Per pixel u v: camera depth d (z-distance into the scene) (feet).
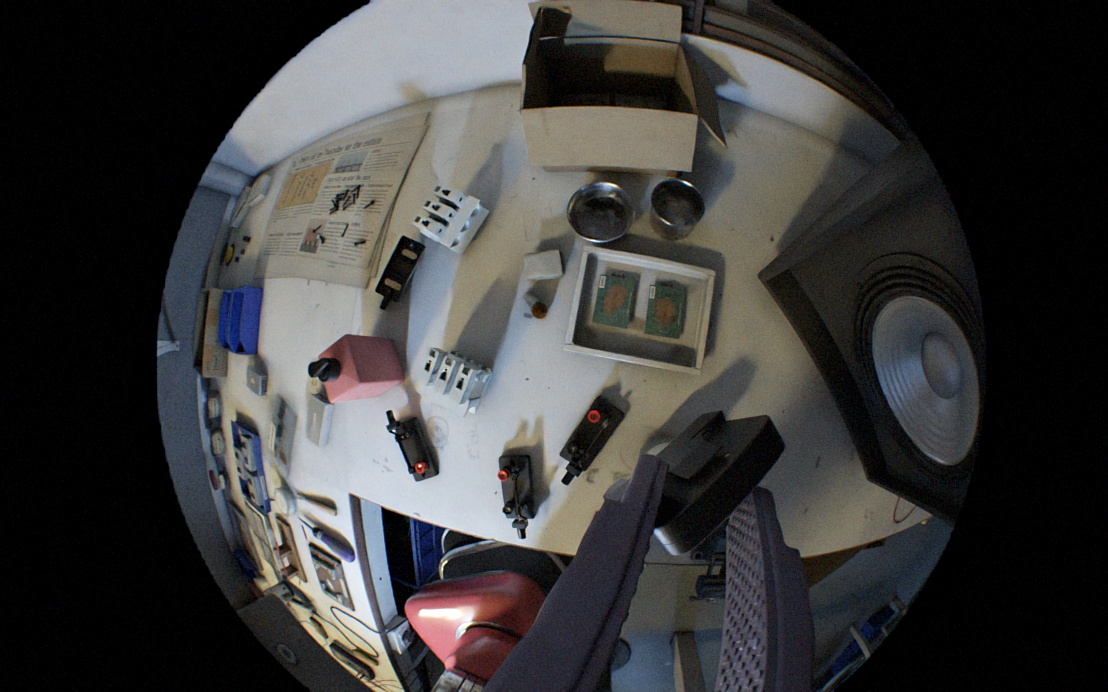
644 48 1.179
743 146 1.593
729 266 1.625
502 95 1.762
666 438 1.586
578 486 1.724
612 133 1.228
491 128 1.769
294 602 1.885
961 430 0.460
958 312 0.349
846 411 1.363
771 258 1.595
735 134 1.596
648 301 1.637
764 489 0.386
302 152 2.012
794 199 1.563
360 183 1.861
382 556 2.289
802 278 1.206
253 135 1.258
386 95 1.664
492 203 1.766
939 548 3.026
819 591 3.971
